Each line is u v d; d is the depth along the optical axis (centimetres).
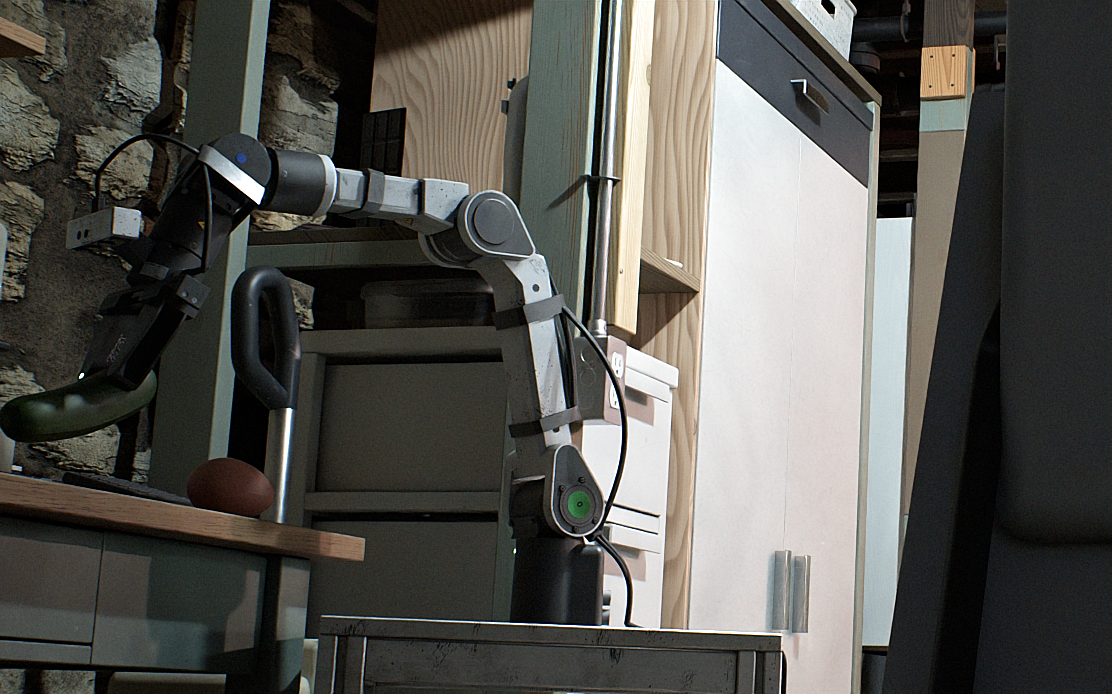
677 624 282.9
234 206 182.4
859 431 362.0
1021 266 21.8
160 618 183.9
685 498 286.2
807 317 336.2
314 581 263.7
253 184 183.3
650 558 277.7
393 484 263.5
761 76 317.9
